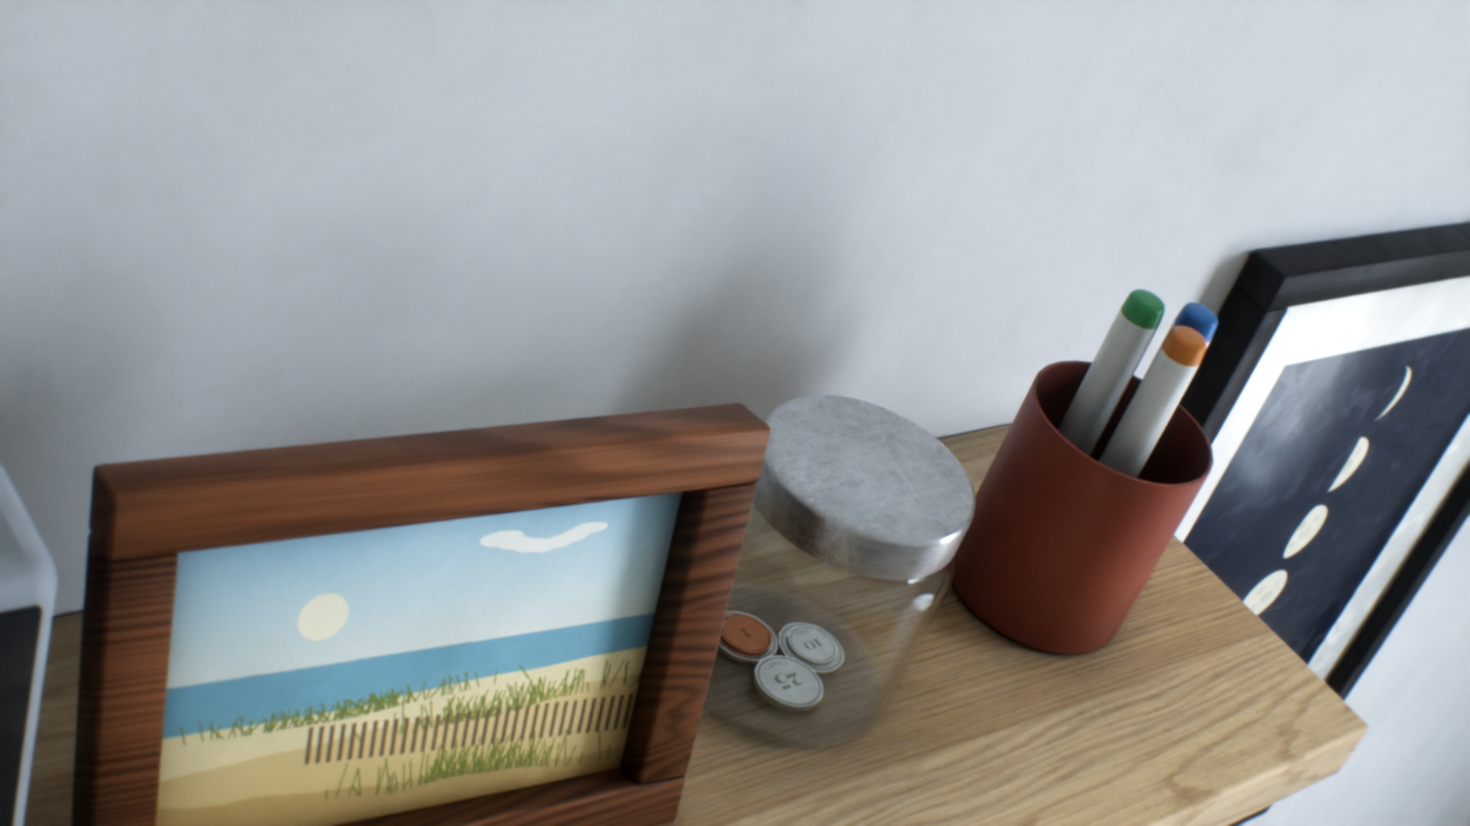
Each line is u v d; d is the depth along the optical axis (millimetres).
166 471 461
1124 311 700
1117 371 708
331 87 532
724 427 546
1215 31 764
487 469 504
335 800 540
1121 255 831
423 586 523
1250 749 736
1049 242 792
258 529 473
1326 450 1074
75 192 503
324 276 575
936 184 722
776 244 690
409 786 554
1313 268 901
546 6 559
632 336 677
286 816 533
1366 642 1314
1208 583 815
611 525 551
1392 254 947
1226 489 1026
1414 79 886
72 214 507
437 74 551
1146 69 753
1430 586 1383
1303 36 805
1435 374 1101
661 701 580
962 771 676
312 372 598
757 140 649
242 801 522
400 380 623
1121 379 710
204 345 565
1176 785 705
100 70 484
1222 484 1018
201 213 533
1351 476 1122
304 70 523
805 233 696
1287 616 1208
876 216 713
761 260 691
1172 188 821
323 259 571
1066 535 711
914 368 793
